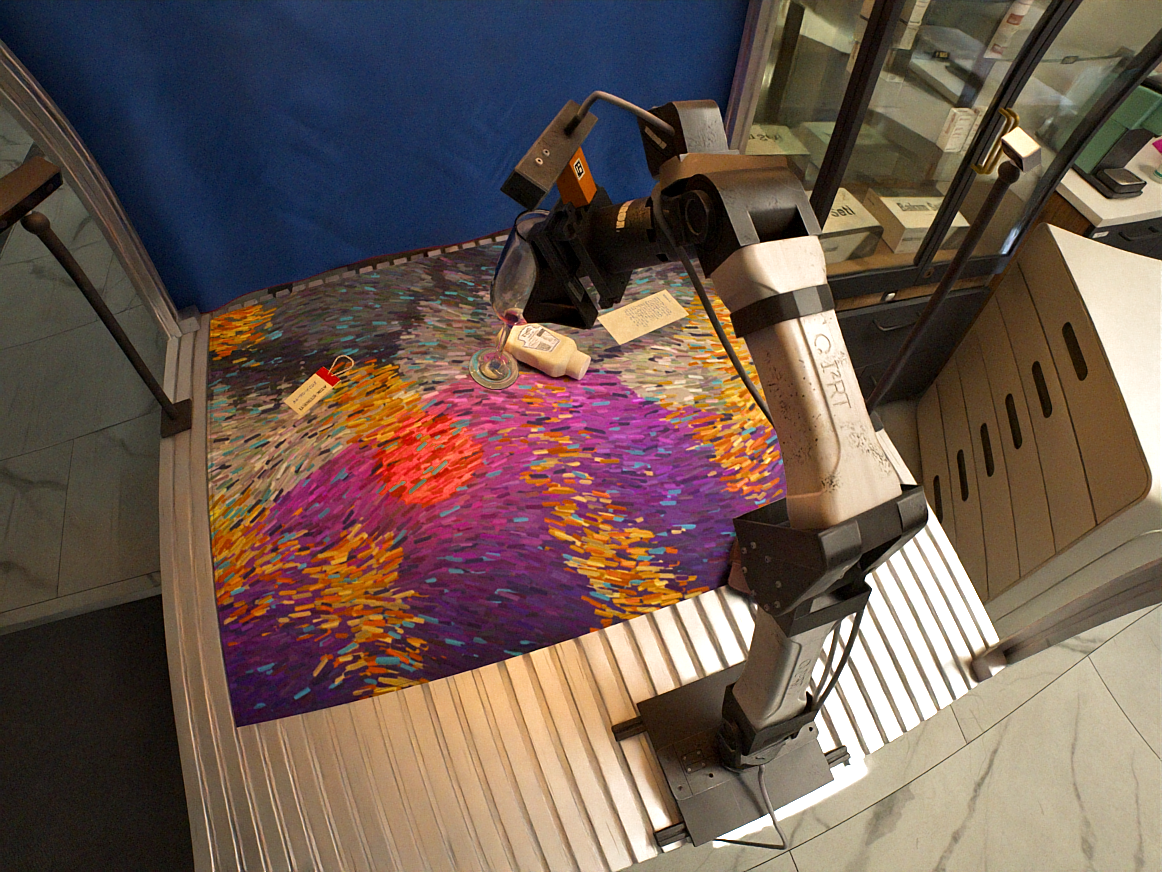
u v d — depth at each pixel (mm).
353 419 947
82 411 1787
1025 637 714
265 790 649
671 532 881
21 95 610
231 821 623
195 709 691
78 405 1799
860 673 782
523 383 1002
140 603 1464
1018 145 534
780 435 407
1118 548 989
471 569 834
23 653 1345
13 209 527
